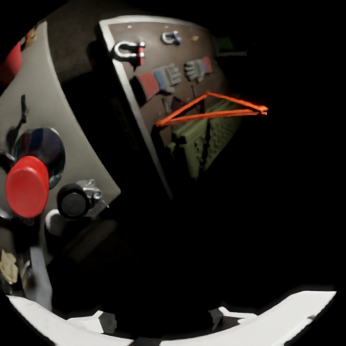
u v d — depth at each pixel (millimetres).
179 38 420
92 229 1121
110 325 54
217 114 455
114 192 372
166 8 712
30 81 118
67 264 861
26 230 189
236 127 1039
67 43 429
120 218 1204
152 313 1570
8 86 69
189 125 668
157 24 345
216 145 815
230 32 1705
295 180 2518
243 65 2513
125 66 370
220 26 1422
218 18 1290
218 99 864
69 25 306
